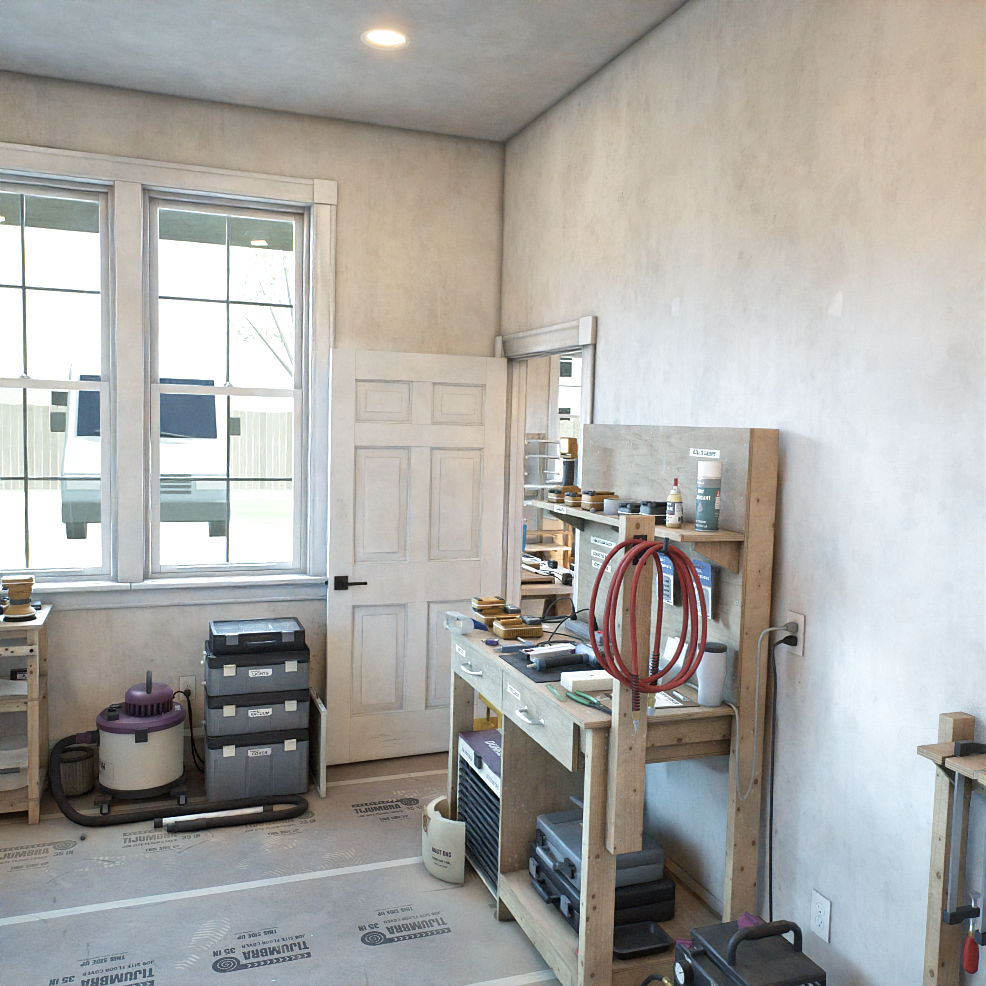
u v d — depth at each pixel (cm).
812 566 251.5
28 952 290.5
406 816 395.2
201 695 441.1
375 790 421.9
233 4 320.9
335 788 423.0
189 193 425.7
